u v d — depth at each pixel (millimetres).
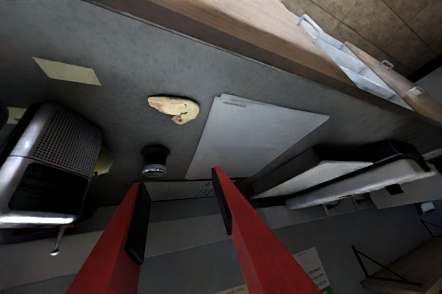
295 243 740
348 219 973
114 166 297
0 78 131
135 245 55
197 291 508
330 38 932
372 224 1041
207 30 149
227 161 364
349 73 581
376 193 1036
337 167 395
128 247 51
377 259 893
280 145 337
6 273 363
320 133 328
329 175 467
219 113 212
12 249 385
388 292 671
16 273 369
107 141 228
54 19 105
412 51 1265
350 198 1037
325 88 211
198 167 365
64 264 405
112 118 191
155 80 157
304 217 799
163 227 534
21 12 100
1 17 100
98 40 120
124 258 50
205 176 429
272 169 492
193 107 191
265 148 337
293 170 430
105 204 508
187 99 181
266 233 51
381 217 1122
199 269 541
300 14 894
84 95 158
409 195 900
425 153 678
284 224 730
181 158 317
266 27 346
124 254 50
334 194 526
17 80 135
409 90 868
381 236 1013
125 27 116
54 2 99
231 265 586
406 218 1249
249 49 166
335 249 814
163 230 529
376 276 788
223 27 239
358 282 764
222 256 590
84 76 141
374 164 436
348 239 886
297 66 202
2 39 110
